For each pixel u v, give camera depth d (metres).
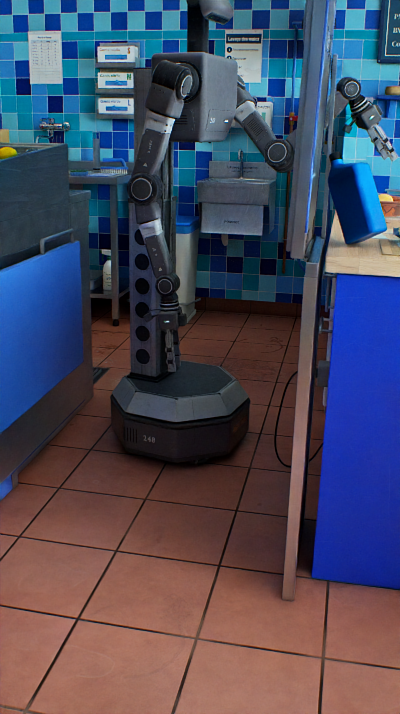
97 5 4.124
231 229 4.013
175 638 1.633
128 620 1.690
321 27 1.352
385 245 1.725
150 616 1.706
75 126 4.378
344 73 3.962
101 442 2.646
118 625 1.672
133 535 2.048
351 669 1.543
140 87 2.267
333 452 1.740
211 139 2.262
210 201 3.992
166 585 1.825
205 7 2.078
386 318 1.610
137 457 2.533
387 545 1.789
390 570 1.809
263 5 3.938
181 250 4.073
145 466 2.467
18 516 2.132
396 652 1.596
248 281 4.457
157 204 2.187
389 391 1.662
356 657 1.580
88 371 2.998
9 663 1.539
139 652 1.585
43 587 1.804
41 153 2.357
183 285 4.150
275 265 4.389
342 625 1.685
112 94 4.265
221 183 3.944
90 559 1.928
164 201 2.402
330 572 1.848
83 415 2.889
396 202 2.262
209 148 4.251
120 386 2.584
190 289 4.268
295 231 1.486
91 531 2.063
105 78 4.175
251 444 2.656
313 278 1.507
